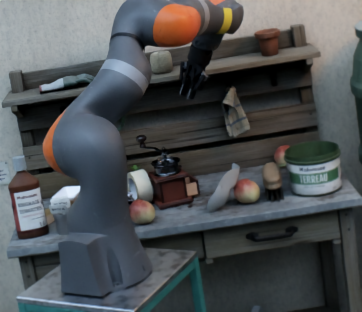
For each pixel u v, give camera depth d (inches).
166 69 120.13
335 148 111.25
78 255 87.99
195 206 112.87
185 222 107.86
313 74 125.31
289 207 106.43
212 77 123.32
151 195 115.62
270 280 130.73
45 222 111.99
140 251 91.46
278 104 126.32
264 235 107.98
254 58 119.69
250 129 123.74
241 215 106.79
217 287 131.40
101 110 92.61
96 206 88.47
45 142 91.91
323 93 125.67
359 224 128.51
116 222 89.54
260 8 124.25
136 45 94.57
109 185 87.98
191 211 111.37
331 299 127.87
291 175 109.85
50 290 91.66
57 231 112.67
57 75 125.96
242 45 123.68
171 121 127.67
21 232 111.56
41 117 125.26
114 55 93.59
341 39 124.26
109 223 89.16
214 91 123.16
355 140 126.50
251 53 123.66
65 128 89.43
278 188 108.64
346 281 108.58
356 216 128.34
